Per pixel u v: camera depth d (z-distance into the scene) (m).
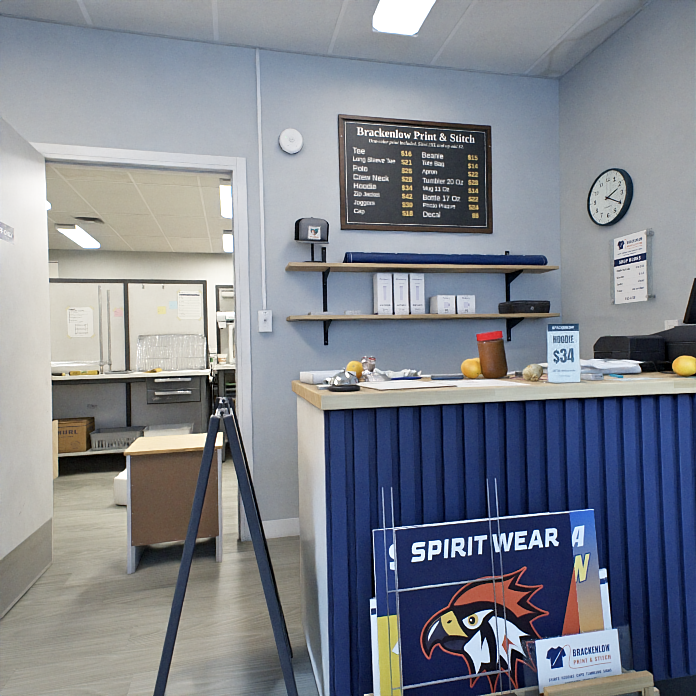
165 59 2.760
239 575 2.404
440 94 3.108
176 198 5.598
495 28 2.745
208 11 2.559
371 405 1.281
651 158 2.590
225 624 1.986
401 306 2.896
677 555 1.523
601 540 1.468
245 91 2.851
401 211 3.036
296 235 2.773
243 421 2.825
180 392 4.544
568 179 3.201
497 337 1.690
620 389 1.441
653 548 1.489
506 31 2.774
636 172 2.682
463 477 1.376
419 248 3.073
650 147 2.596
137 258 8.468
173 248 8.290
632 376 1.677
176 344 5.068
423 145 3.069
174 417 5.060
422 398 1.311
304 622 1.744
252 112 2.859
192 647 1.843
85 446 4.478
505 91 3.204
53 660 1.804
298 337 2.907
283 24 2.664
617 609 1.461
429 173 3.077
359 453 1.298
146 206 5.887
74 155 2.647
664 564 1.503
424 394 1.313
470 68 3.121
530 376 1.552
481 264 2.963
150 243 7.882
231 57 2.836
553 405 1.422
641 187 2.651
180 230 7.070
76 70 2.665
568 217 3.205
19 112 2.606
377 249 3.015
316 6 2.534
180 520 2.515
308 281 2.922
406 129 3.046
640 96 2.656
